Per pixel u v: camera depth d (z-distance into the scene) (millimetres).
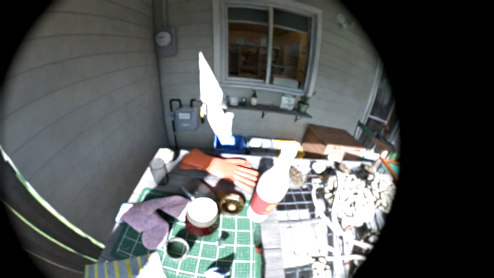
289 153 240
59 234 441
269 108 1442
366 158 999
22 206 267
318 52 989
